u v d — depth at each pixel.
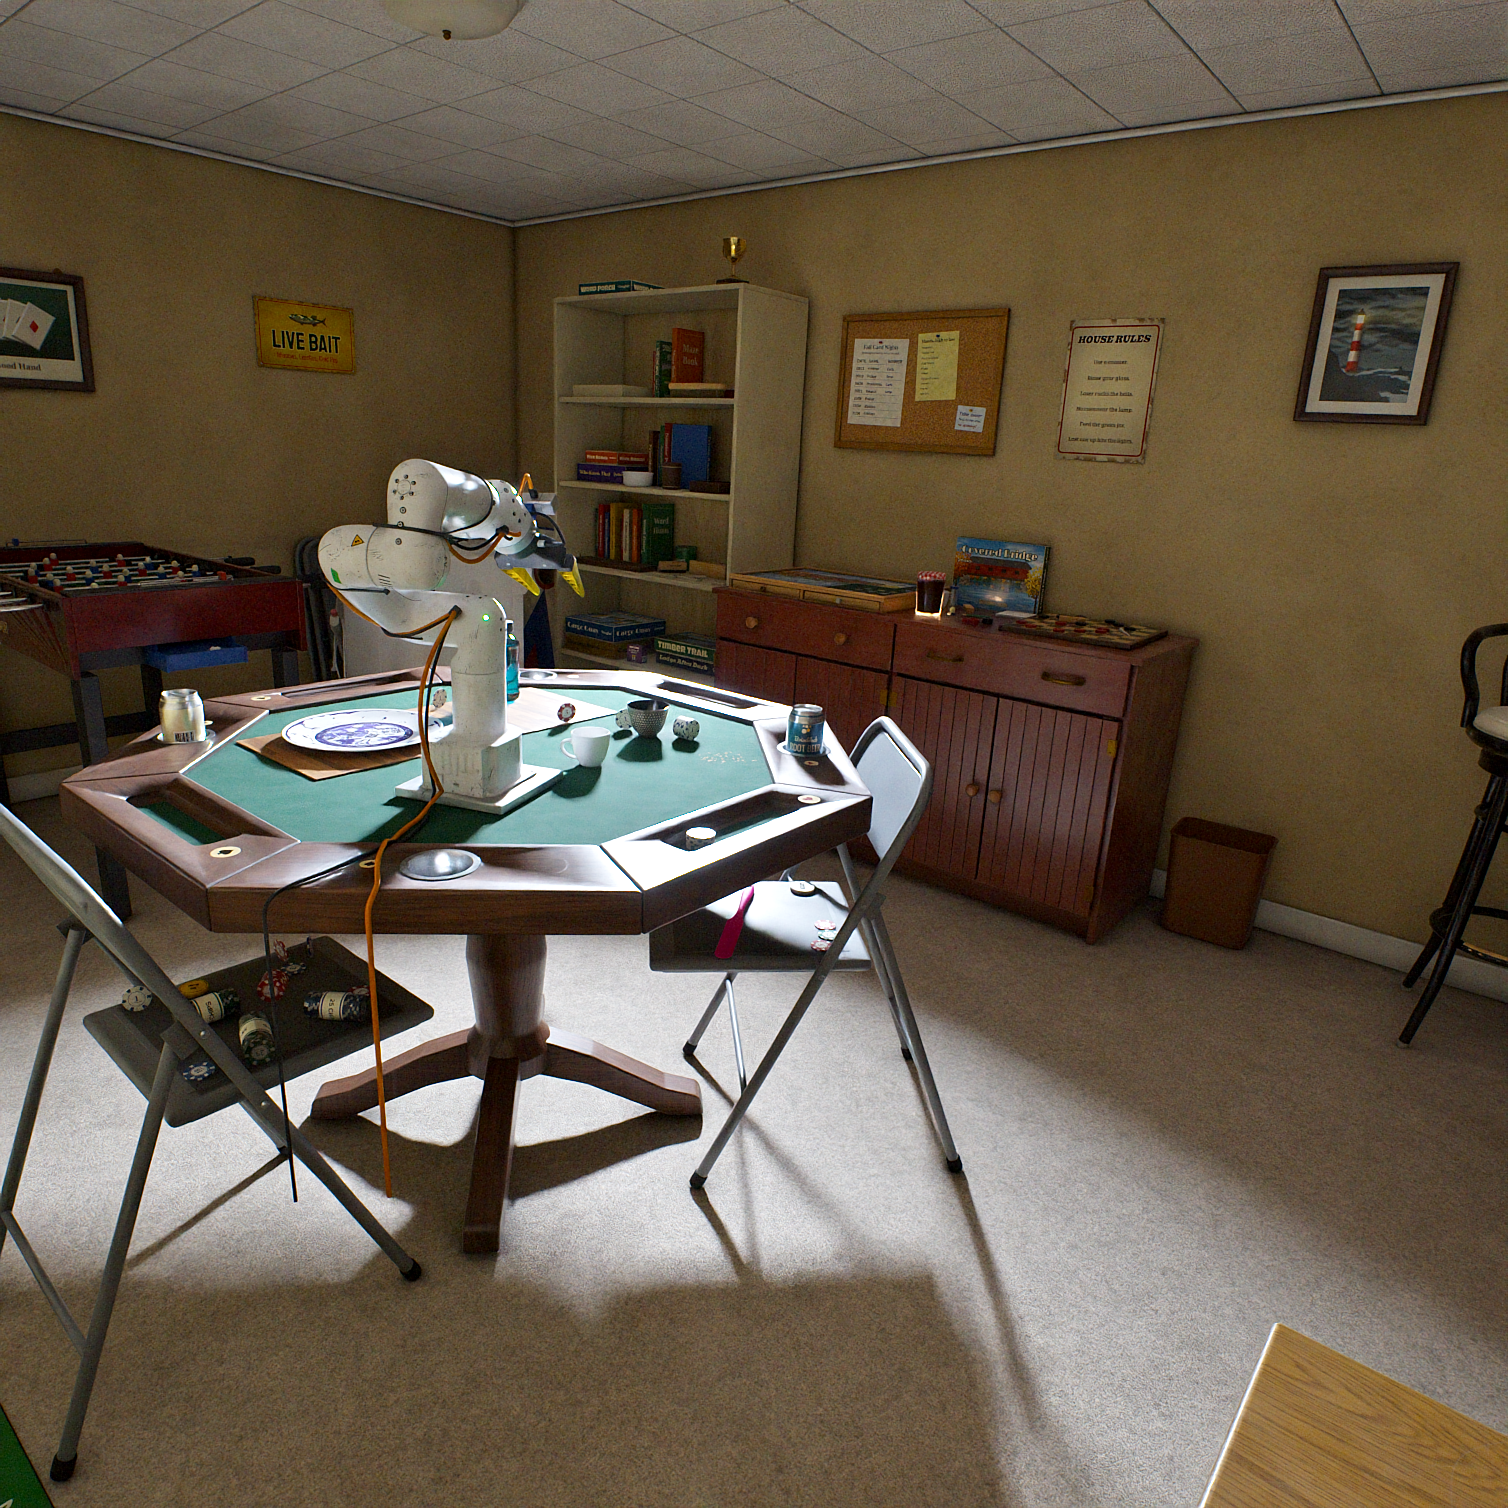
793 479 3.668
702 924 1.848
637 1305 1.545
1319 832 2.808
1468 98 2.281
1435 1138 2.028
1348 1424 0.574
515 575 1.680
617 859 1.288
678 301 3.617
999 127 2.814
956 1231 1.729
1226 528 2.810
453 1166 1.821
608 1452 1.310
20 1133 1.439
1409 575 2.551
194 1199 1.702
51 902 2.718
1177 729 2.977
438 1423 1.336
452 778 1.472
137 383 3.418
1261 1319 1.569
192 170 3.394
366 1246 1.627
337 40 2.398
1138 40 2.171
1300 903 2.876
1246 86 2.389
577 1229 1.690
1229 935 2.805
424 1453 1.293
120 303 3.322
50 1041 1.441
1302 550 2.698
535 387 4.522
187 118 3.057
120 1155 1.793
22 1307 1.465
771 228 3.569
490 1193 1.661
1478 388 2.382
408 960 2.529
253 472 3.789
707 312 3.797
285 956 1.627
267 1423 1.319
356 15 2.246
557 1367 1.431
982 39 2.221
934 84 2.512
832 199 3.392
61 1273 1.531
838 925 1.872
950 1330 1.527
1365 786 2.711
